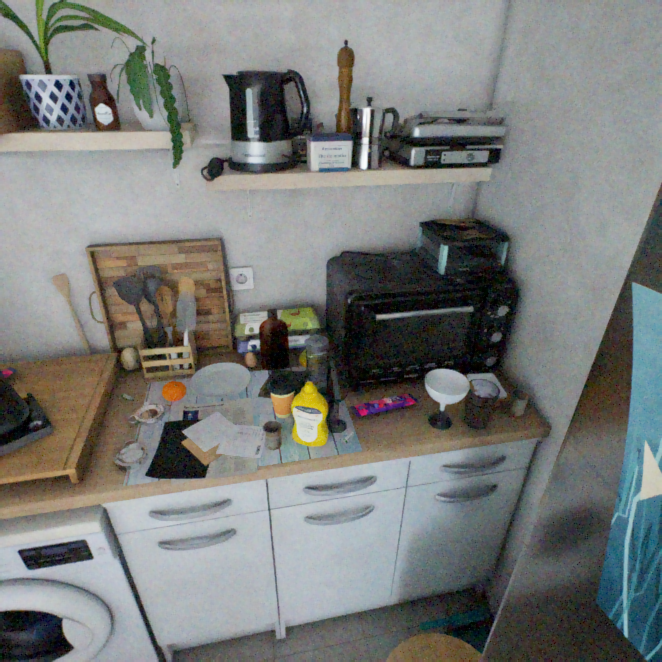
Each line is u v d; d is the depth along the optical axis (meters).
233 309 1.559
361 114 1.140
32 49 1.095
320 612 1.619
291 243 1.480
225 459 1.125
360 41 1.226
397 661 1.003
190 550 1.221
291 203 1.413
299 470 1.127
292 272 1.533
